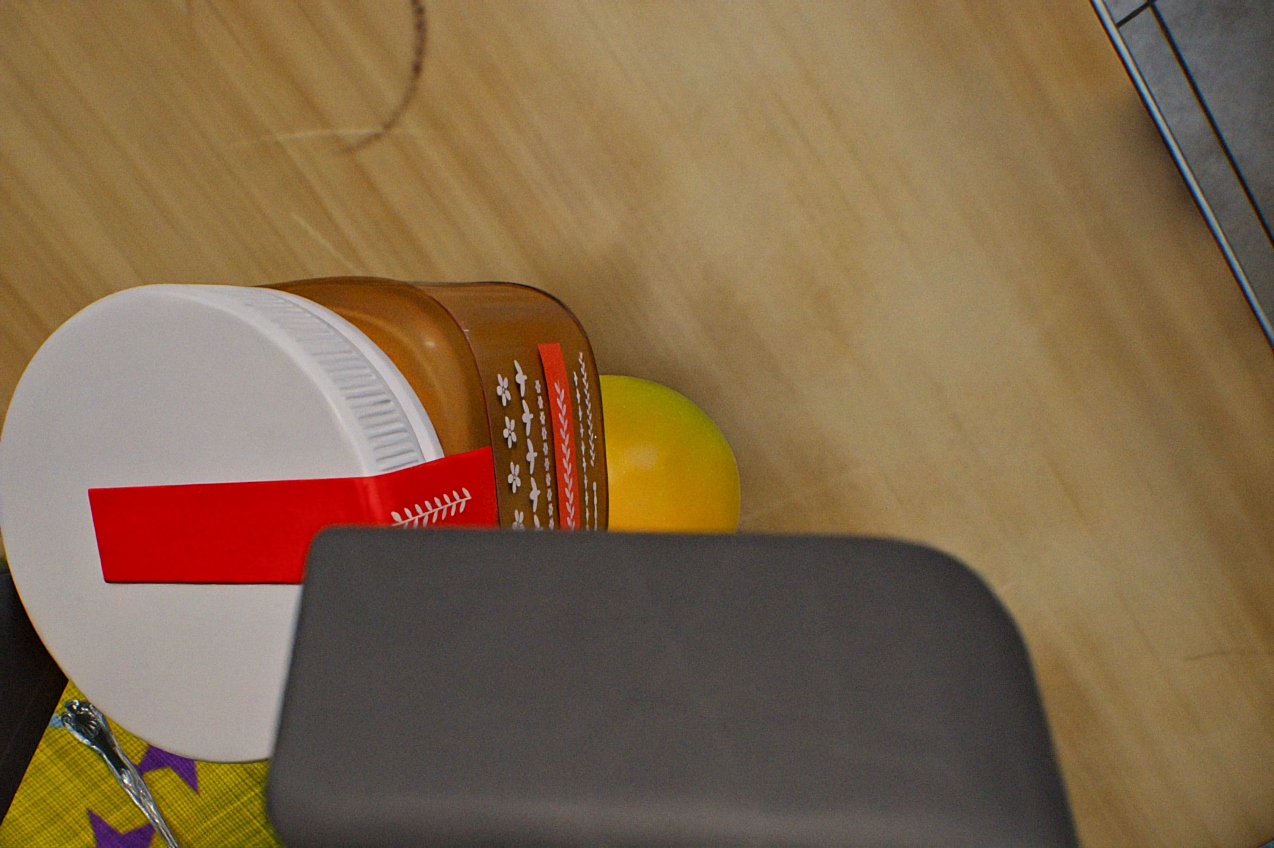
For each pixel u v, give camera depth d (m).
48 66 0.295
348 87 0.288
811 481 0.311
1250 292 0.281
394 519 0.112
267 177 0.299
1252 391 0.289
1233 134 0.915
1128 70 0.267
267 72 0.289
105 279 0.314
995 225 0.282
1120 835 0.340
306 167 0.297
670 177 0.287
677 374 0.305
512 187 0.292
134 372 0.118
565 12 0.276
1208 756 0.327
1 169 0.307
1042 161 0.275
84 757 0.374
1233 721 0.322
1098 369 0.292
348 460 0.110
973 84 0.271
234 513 0.117
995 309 0.289
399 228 0.300
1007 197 0.279
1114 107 0.269
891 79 0.273
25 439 0.127
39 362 0.124
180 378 0.116
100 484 0.125
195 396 0.116
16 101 0.300
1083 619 0.316
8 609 0.134
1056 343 0.290
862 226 0.286
